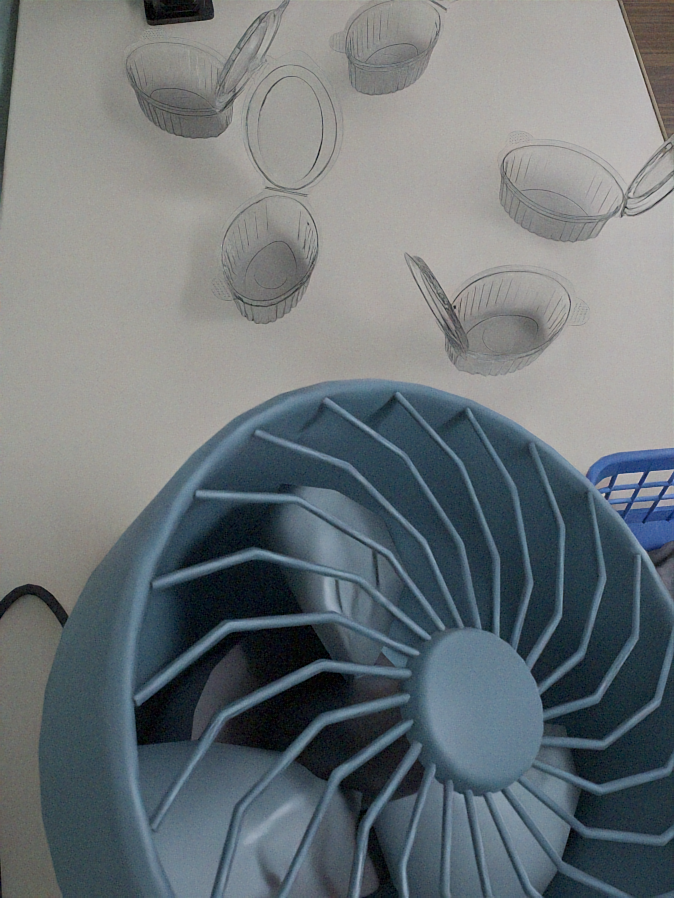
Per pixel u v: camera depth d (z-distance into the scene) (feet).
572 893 1.062
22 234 1.923
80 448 1.725
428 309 1.896
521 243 1.980
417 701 0.818
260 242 1.943
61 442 1.728
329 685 1.127
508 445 1.063
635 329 1.902
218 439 0.839
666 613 1.065
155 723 1.132
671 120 5.997
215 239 1.942
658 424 1.811
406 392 0.983
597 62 2.226
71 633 0.859
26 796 1.465
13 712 1.519
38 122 2.054
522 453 1.067
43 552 1.637
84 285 1.877
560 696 1.195
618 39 2.265
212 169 2.021
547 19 2.281
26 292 1.863
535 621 1.210
